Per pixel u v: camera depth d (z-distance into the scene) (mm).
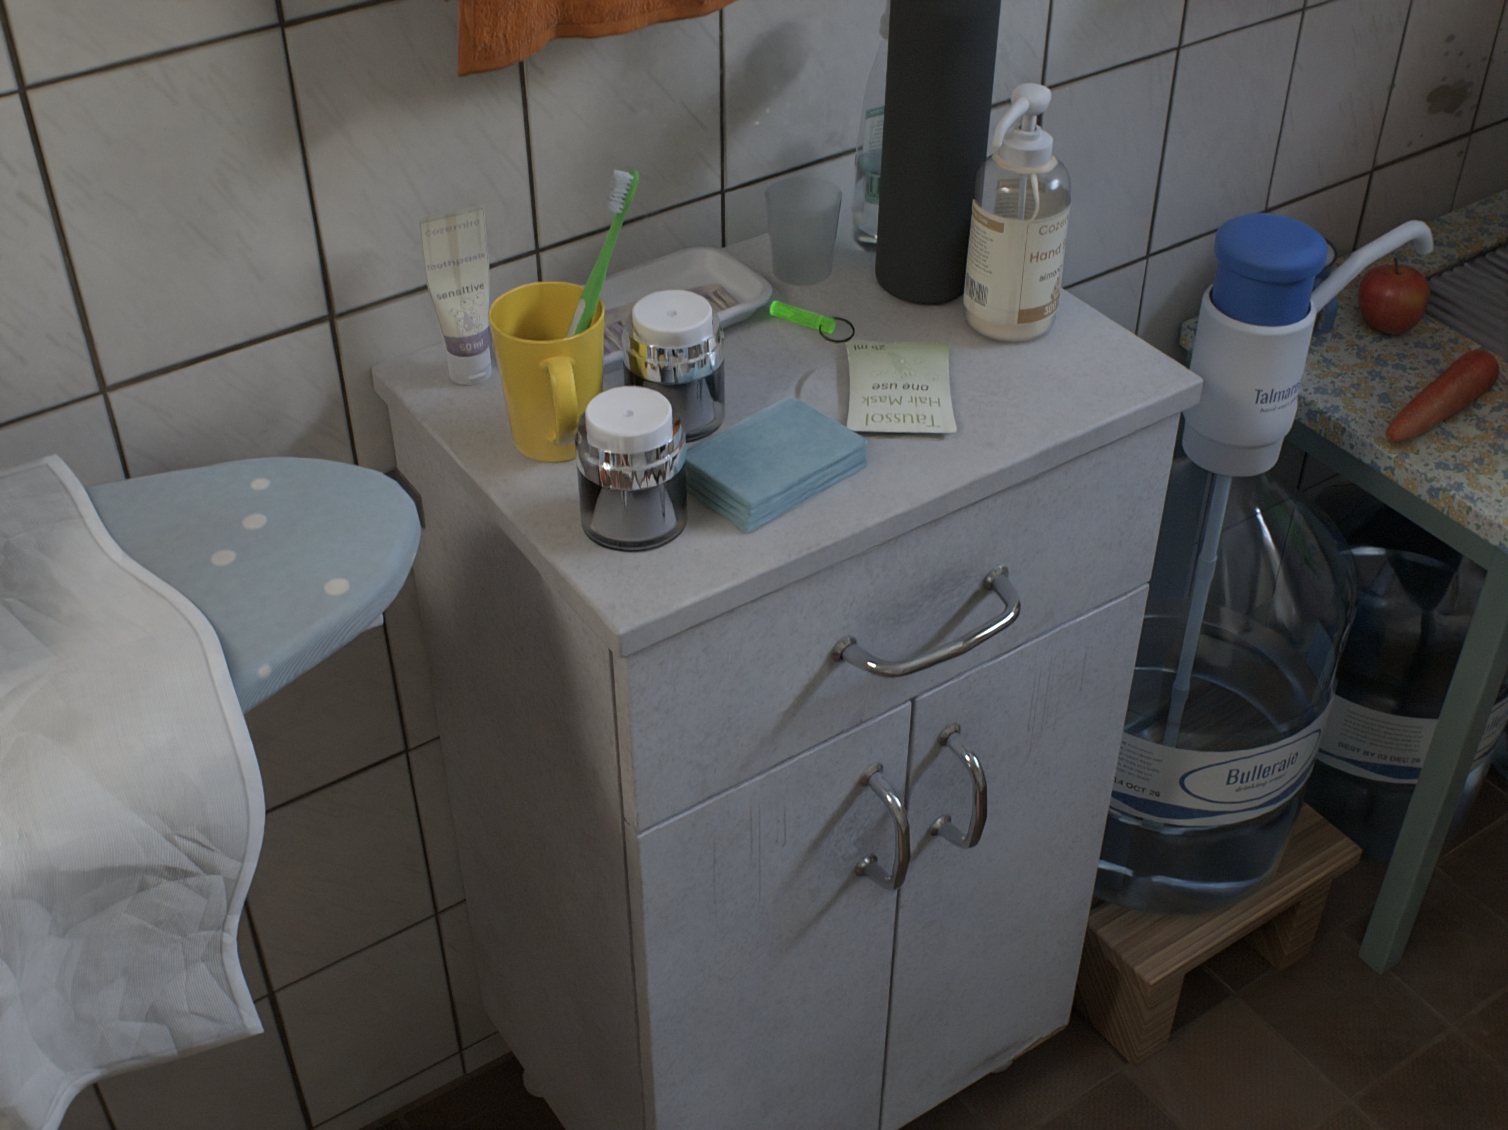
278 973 1513
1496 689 1597
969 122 1202
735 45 1268
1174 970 1651
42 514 1018
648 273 1300
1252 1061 1758
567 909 1336
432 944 1610
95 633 939
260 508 1026
